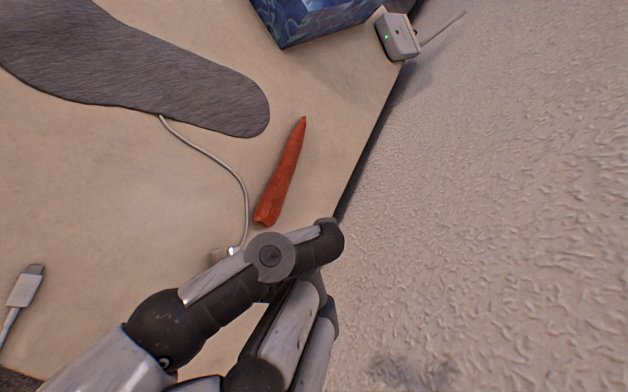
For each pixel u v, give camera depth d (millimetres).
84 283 215
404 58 567
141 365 55
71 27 242
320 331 89
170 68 286
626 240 149
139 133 262
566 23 305
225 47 339
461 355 173
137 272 236
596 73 232
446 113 374
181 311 62
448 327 190
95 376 52
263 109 346
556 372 136
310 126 389
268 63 372
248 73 349
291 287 84
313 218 356
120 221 238
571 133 214
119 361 54
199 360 247
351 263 318
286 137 361
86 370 52
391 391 191
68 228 217
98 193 233
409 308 222
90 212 227
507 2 455
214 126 304
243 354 64
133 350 56
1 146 206
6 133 209
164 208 259
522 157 234
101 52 256
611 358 126
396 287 246
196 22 324
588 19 282
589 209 171
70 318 206
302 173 362
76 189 226
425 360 187
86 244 221
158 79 279
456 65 447
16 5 221
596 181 179
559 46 289
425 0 981
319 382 76
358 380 215
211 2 342
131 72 268
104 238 229
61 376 53
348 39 489
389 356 209
